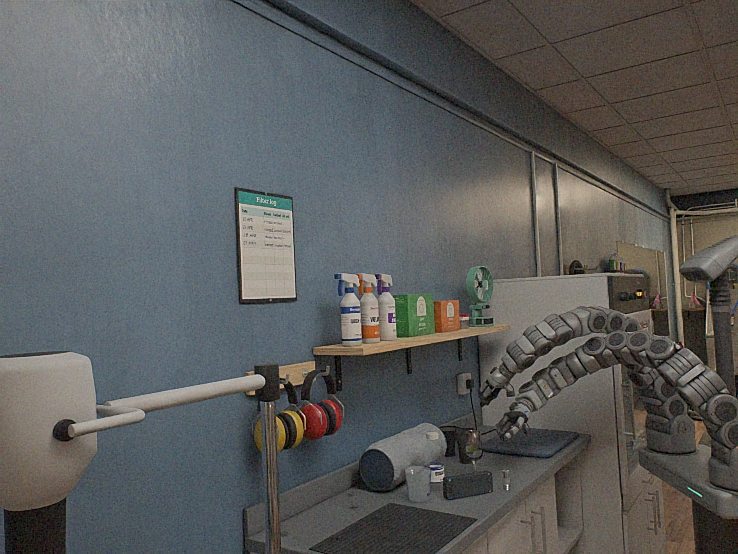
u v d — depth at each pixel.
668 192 7.514
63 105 1.227
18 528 0.766
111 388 1.275
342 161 2.008
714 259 1.977
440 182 2.590
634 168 6.139
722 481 1.788
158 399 0.951
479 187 2.929
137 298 1.339
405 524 1.573
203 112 1.528
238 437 1.558
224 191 1.569
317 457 1.811
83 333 1.232
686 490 1.947
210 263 1.516
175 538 1.384
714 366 7.265
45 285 1.175
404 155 2.350
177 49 1.473
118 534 1.270
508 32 2.816
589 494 2.510
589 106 4.011
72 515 1.192
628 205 5.850
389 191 2.242
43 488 0.758
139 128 1.370
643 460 2.260
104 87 1.305
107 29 1.320
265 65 1.727
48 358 0.774
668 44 3.053
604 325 2.080
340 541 1.479
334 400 1.895
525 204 3.454
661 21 2.785
